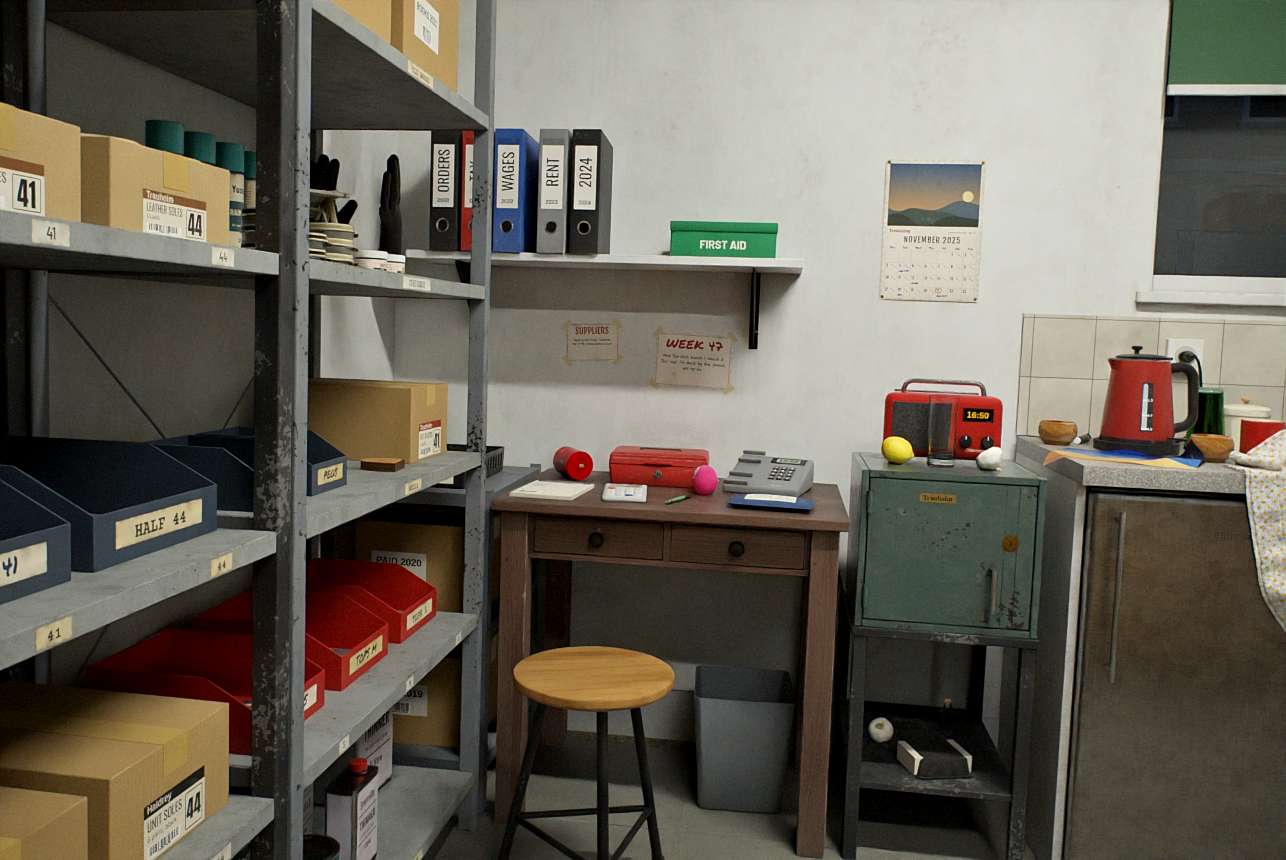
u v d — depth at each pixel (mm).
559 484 2477
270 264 1289
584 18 2741
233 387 2048
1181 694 2046
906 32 2623
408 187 2845
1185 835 2064
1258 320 2547
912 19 2619
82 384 1606
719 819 2404
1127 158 2566
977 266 2634
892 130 2644
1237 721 2034
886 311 2678
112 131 1650
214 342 1972
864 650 2203
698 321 2752
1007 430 2654
